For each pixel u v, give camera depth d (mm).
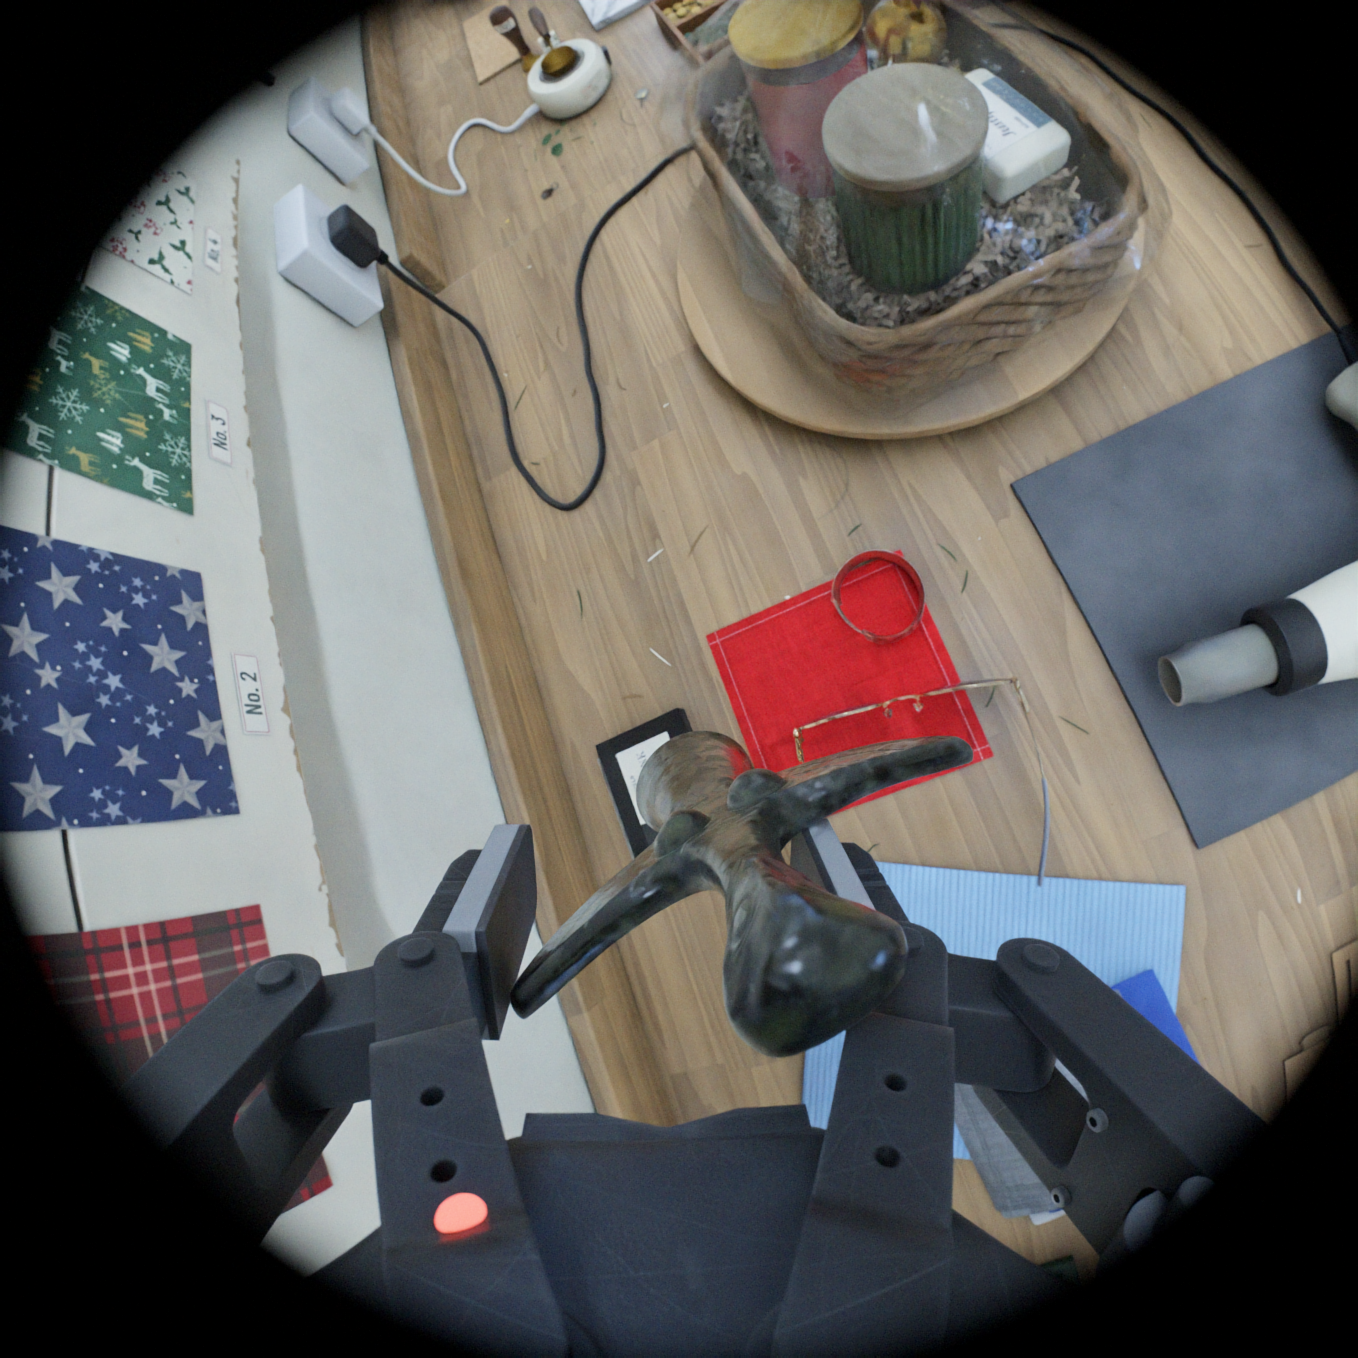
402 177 676
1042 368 399
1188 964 363
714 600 492
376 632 405
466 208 703
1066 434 426
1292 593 366
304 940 253
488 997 97
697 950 463
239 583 293
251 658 284
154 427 272
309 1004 78
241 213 412
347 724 352
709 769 174
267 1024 71
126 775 210
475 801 430
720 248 486
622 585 519
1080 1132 77
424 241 668
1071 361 395
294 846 268
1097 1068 67
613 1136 63
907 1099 60
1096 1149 66
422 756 400
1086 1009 76
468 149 720
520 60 719
